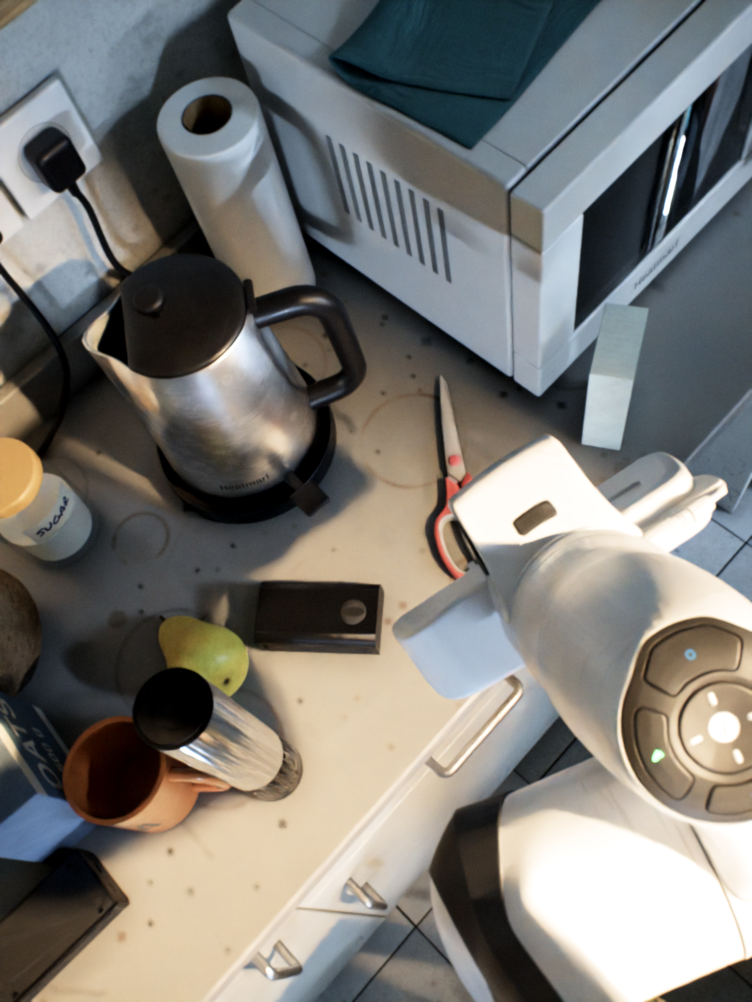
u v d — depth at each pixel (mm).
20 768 678
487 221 705
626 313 768
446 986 1509
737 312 891
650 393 870
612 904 369
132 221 903
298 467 853
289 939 974
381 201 806
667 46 688
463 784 1224
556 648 377
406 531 850
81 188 838
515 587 454
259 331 737
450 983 1510
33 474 786
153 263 737
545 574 432
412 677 795
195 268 726
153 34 800
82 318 924
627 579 366
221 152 761
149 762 793
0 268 794
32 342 903
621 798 388
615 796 390
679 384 870
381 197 801
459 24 722
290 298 721
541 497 456
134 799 782
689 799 323
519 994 312
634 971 372
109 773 772
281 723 796
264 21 757
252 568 857
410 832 1140
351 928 1262
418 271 855
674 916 368
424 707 784
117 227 894
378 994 1519
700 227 909
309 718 794
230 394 732
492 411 887
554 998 300
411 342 931
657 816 379
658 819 378
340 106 740
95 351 721
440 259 806
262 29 753
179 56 831
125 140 842
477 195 689
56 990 738
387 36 713
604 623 350
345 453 891
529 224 668
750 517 1746
